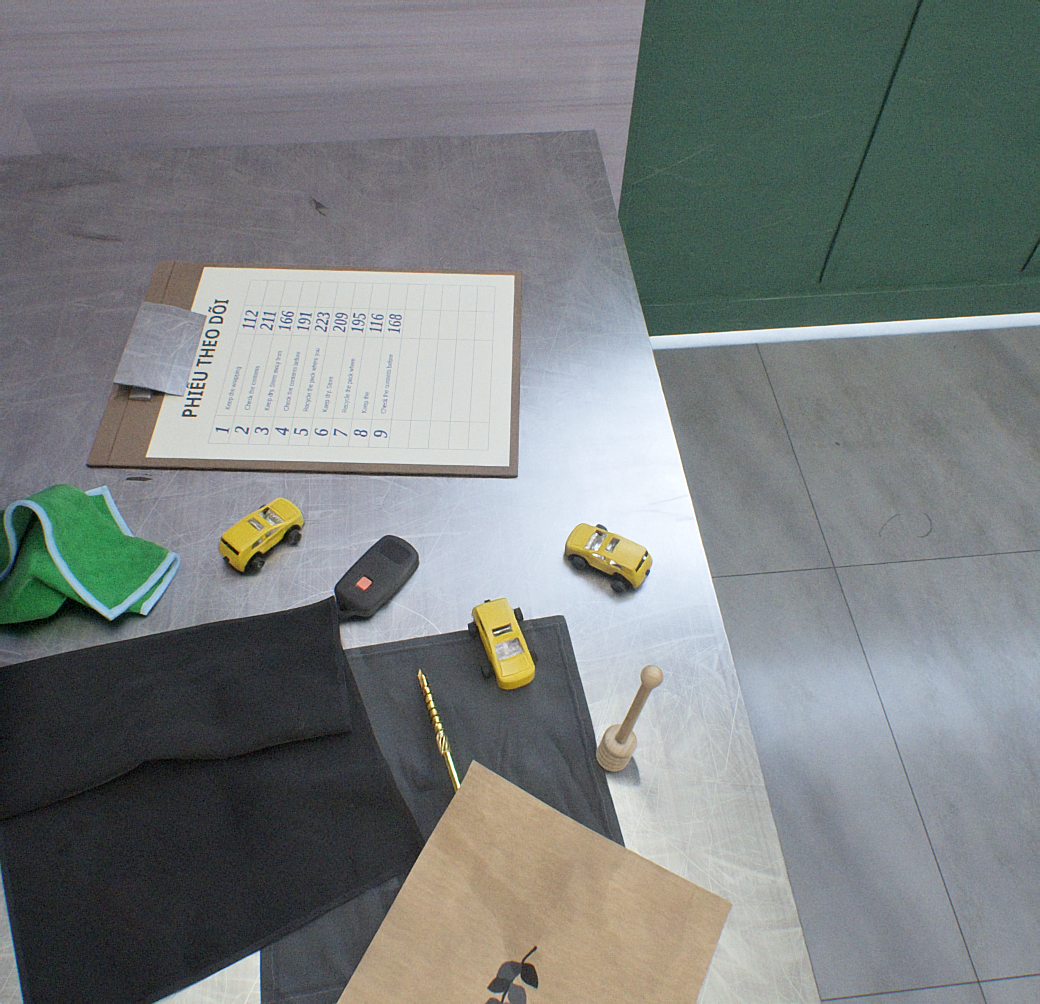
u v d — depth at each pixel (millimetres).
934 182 1575
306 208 882
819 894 1228
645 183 1515
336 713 581
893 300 1769
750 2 1293
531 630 633
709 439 1664
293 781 561
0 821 553
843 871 1245
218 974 510
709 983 513
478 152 938
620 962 516
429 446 718
